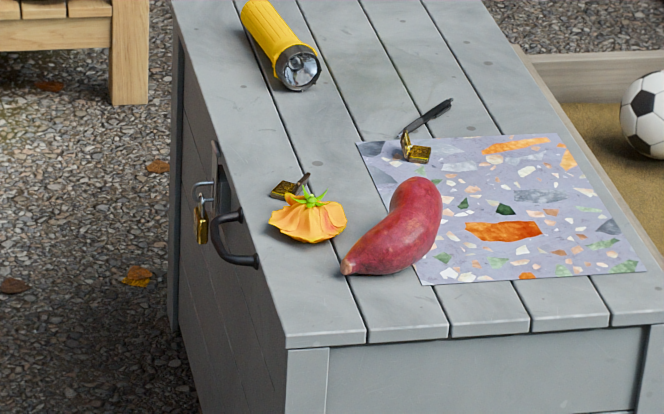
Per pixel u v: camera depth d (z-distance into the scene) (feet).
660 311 7.458
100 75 13.065
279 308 7.309
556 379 7.563
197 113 9.327
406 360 7.371
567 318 7.382
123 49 12.503
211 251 9.117
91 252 11.089
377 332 7.233
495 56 9.352
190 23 9.480
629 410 7.727
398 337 7.264
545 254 7.753
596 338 7.506
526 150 8.516
